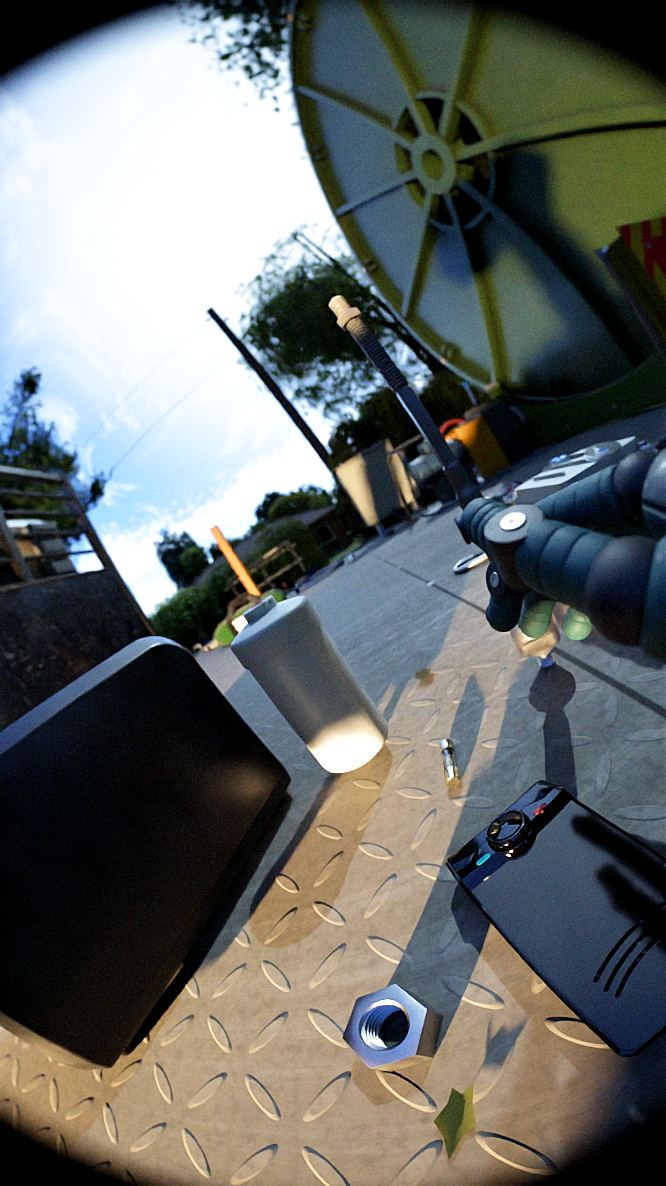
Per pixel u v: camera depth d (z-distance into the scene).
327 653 0.234
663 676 0.148
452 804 0.176
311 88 0.624
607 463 0.216
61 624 1.491
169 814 0.179
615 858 0.081
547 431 1.352
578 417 1.115
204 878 0.170
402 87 0.442
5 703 0.987
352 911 0.140
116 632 1.885
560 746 0.163
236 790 0.224
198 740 0.222
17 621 1.226
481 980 0.079
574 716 0.175
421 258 1.291
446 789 0.189
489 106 0.384
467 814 0.163
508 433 1.450
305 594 1.609
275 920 0.153
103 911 0.117
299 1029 0.084
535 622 0.134
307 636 0.227
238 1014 0.098
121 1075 0.061
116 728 0.181
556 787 0.124
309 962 0.119
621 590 0.051
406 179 0.879
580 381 1.075
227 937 0.151
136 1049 0.079
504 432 1.449
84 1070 0.060
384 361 0.191
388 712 0.312
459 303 1.377
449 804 0.177
